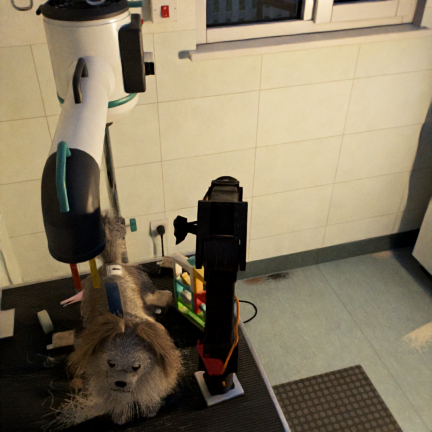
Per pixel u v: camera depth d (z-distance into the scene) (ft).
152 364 2.638
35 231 6.441
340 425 5.919
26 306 4.086
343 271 8.110
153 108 5.843
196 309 3.739
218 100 6.002
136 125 5.917
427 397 6.220
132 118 5.850
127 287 3.246
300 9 5.859
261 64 5.867
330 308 7.459
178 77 5.695
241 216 2.640
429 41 6.280
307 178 7.110
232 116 6.184
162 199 6.665
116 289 3.024
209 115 6.092
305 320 7.276
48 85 5.364
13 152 5.716
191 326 3.883
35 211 6.262
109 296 2.983
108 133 4.429
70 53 3.684
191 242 7.263
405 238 8.457
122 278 3.296
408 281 7.897
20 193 6.055
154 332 2.542
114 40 3.705
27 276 6.848
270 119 6.356
